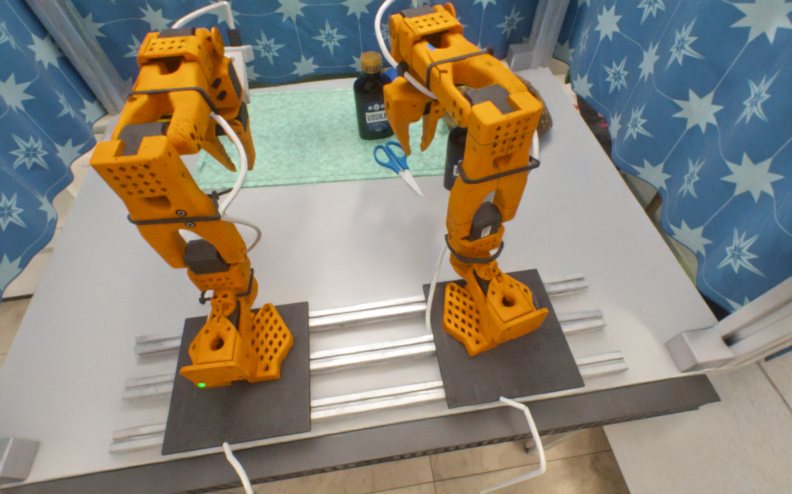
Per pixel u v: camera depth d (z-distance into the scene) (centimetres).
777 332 36.6
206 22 70.3
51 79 64.1
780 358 57.1
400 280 52.1
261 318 44.8
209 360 36.4
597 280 51.2
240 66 43.5
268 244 56.1
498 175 32.3
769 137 40.0
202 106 31.9
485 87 30.9
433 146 66.4
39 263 126.3
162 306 50.8
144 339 46.1
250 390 41.8
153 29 69.7
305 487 111.3
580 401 43.0
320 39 74.8
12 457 38.6
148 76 33.3
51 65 64.3
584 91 72.5
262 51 73.5
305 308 47.2
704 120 49.8
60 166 62.3
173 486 39.4
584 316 46.2
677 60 48.9
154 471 40.3
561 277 49.3
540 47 75.7
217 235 33.9
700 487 76.0
